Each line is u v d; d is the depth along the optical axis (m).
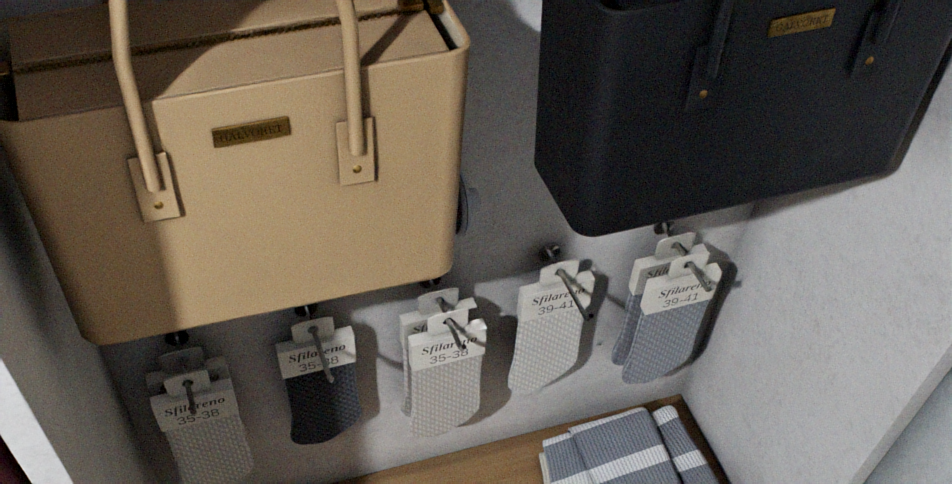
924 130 0.793
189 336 0.969
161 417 0.953
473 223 0.955
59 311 0.752
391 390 1.146
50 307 0.716
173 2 0.611
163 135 0.566
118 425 0.925
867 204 0.882
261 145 0.590
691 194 0.729
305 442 1.117
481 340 1.002
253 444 1.154
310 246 0.662
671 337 1.103
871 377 0.940
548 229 0.994
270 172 0.607
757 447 1.185
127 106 0.538
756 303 1.105
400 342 1.076
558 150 0.722
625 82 0.632
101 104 0.549
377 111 0.595
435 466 1.291
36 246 0.725
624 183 0.701
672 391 1.341
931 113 0.781
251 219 0.631
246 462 1.061
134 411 1.040
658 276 1.052
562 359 1.131
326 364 0.936
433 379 1.035
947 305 0.818
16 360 0.553
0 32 0.598
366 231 0.666
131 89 0.530
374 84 0.580
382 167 0.629
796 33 0.641
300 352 0.982
